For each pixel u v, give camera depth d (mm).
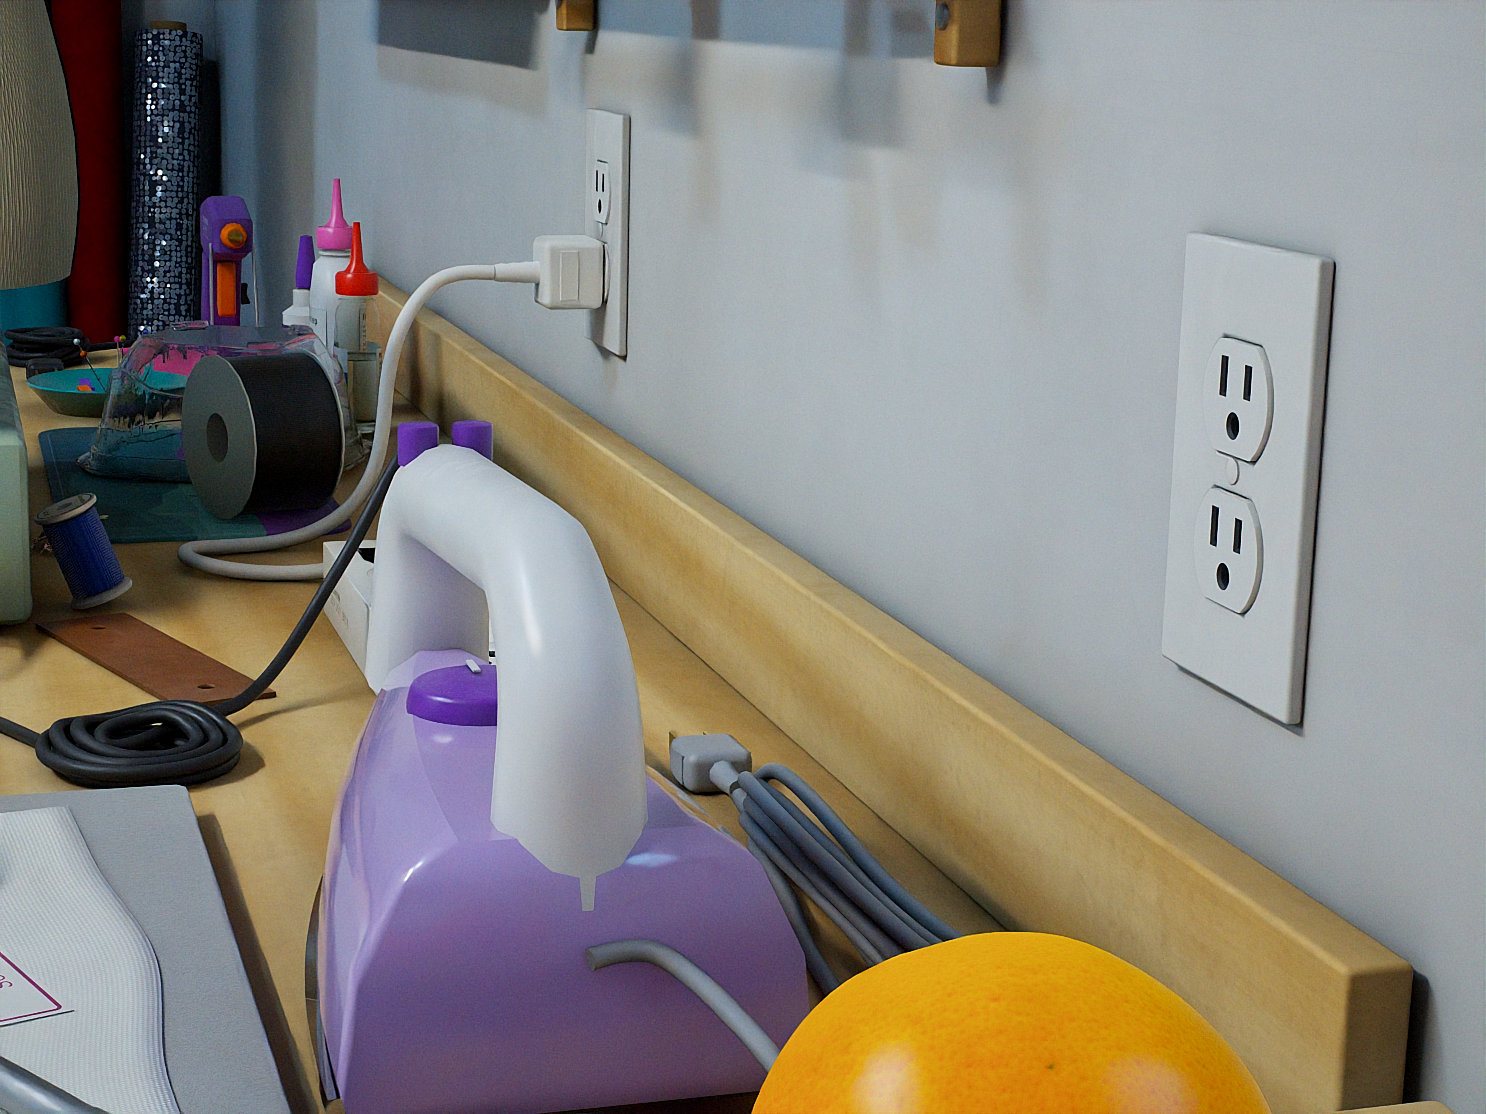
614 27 1258
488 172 1556
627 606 1169
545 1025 611
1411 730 594
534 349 1454
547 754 604
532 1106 617
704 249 1125
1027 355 796
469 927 601
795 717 958
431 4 1711
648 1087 623
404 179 1834
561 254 1258
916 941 706
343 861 665
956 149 844
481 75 1565
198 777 894
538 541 629
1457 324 570
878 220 917
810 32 979
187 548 1221
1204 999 650
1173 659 698
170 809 829
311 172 2282
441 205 1704
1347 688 621
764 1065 595
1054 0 766
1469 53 561
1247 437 651
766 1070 596
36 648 1071
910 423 894
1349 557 617
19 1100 593
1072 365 764
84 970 691
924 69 869
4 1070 602
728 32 1079
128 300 2948
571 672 605
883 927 725
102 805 832
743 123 1064
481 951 603
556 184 1388
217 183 3040
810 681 940
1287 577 636
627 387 1261
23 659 1053
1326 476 626
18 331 1866
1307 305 622
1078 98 753
